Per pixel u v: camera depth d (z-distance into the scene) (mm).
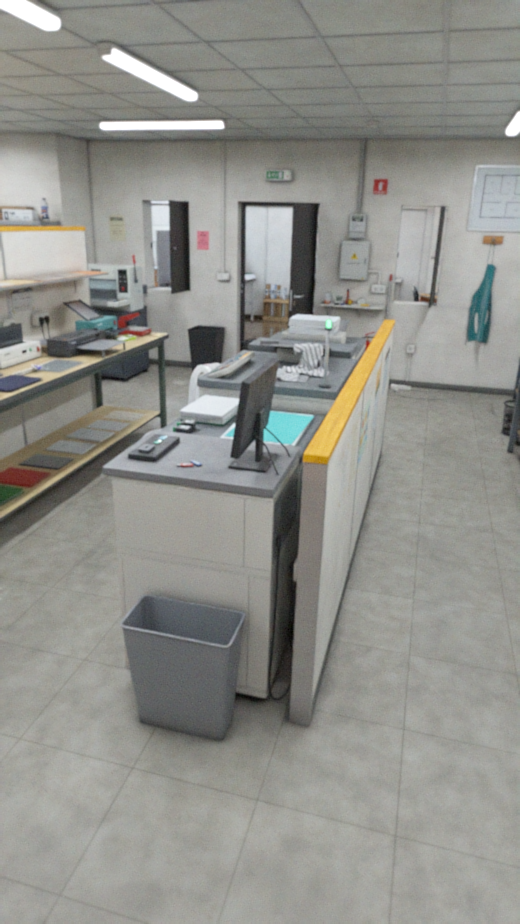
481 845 1893
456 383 7108
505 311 6706
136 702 2282
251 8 2617
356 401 2564
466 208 6459
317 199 6812
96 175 7368
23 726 2286
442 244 10365
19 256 4290
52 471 4058
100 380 5419
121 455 2290
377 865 1825
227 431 2684
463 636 2857
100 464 4726
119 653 2683
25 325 4444
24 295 4386
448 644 2799
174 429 2675
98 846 1858
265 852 1854
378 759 2187
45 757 2158
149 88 4287
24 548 3506
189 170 7064
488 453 5182
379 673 2606
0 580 3193
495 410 6408
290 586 2595
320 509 1990
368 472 3851
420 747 2242
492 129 5657
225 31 2946
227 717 2242
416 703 2448
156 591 2326
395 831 1929
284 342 3925
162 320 7791
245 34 2984
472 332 6868
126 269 6702
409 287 11080
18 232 4250
